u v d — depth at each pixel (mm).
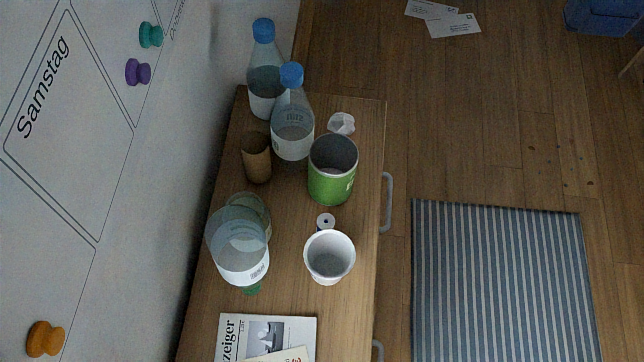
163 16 533
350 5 2200
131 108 477
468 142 1904
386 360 1542
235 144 872
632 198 1820
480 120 1951
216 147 887
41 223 347
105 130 428
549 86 2037
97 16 391
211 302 749
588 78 2062
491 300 1632
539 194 1815
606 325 1612
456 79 2037
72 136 375
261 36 688
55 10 334
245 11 1002
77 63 370
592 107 1997
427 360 1542
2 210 303
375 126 898
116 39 429
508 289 1650
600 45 2144
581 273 1683
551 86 2037
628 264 1707
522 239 1730
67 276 392
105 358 506
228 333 723
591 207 1799
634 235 1755
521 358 1554
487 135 1921
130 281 550
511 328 1594
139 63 465
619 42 2155
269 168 818
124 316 544
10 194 309
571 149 1905
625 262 1710
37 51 320
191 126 716
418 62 2070
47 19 326
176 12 572
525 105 1990
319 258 783
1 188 300
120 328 536
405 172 1837
